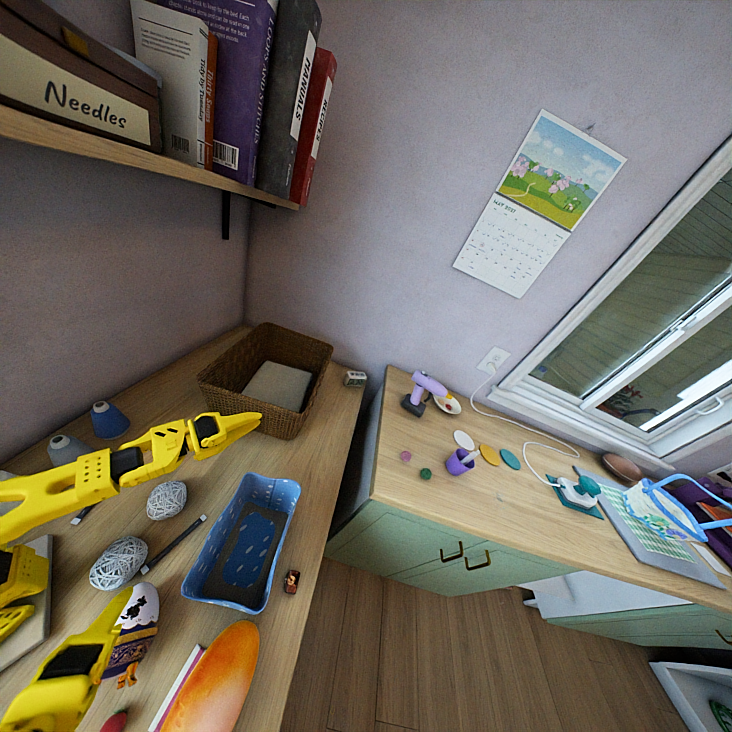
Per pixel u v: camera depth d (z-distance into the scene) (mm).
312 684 639
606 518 644
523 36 403
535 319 730
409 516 514
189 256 561
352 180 616
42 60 152
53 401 377
